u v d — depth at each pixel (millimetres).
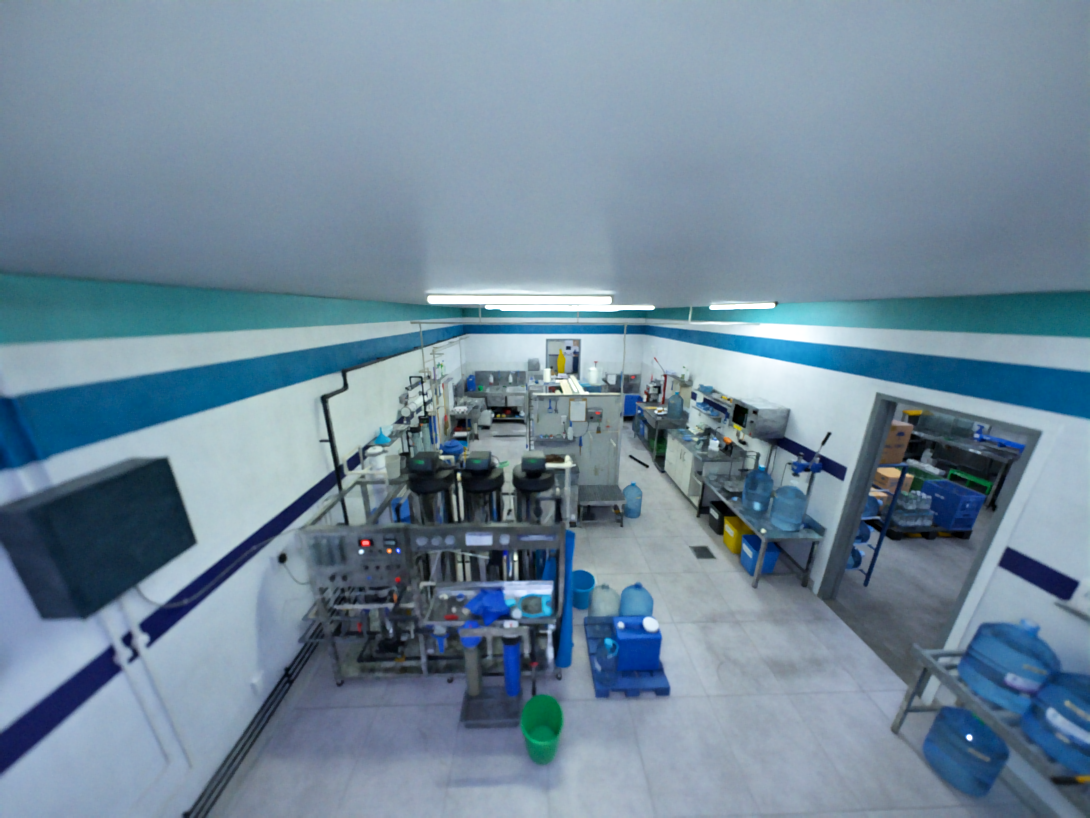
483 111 209
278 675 2261
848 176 304
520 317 8234
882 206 388
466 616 2298
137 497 1334
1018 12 138
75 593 1156
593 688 2481
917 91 187
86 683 1293
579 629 2944
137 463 1383
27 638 1143
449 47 159
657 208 400
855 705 2381
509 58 165
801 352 3494
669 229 500
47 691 1190
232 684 1917
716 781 1991
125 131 234
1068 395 1750
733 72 174
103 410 1348
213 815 1800
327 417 2645
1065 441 1761
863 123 219
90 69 174
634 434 7443
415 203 385
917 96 191
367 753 2110
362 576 2210
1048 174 296
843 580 3500
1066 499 1758
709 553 3885
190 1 136
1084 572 1701
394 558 2177
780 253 690
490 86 186
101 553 1222
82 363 1286
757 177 307
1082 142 241
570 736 2199
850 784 1981
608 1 135
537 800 1910
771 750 2133
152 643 1517
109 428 1367
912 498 4054
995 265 839
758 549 3718
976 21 142
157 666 1536
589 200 372
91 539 1195
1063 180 309
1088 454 1688
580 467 4604
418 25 147
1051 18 141
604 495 4362
